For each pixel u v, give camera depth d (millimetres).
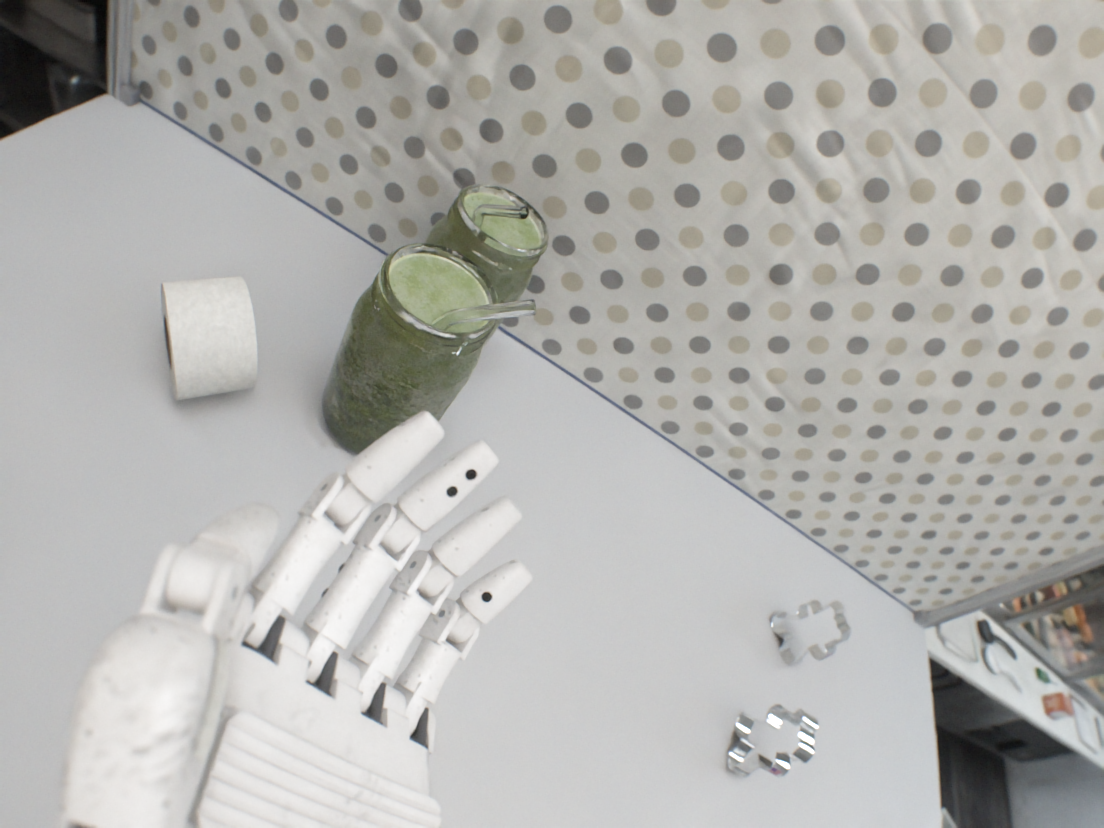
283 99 454
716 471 664
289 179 521
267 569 132
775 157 389
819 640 612
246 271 458
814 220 415
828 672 590
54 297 342
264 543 105
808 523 687
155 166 455
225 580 83
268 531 109
